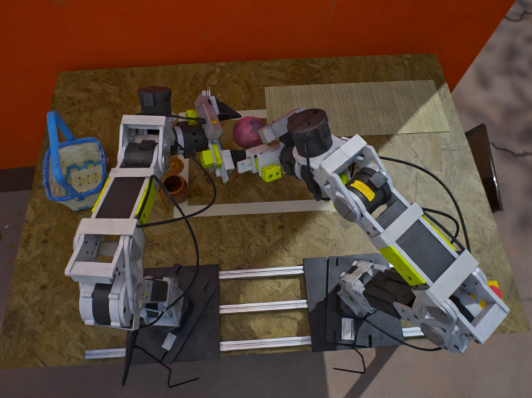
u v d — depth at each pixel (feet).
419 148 3.611
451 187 3.434
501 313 1.521
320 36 4.059
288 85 3.933
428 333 1.762
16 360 2.801
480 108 7.461
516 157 6.979
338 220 3.294
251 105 3.820
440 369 5.440
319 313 2.877
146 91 2.092
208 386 5.343
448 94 3.897
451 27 4.097
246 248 3.184
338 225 3.274
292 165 1.979
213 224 3.274
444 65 4.671
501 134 7.198
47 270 3.096
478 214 3.321
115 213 1.708
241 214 3.315
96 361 2.803
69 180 3.378
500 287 3.047
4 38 3.654
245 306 2.917
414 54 4.134
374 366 5.459
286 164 2.000
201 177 3.469
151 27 3.731
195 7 3.570
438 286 1.514
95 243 1.696
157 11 3.567
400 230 1.590
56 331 2.892
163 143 2.063
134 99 3.853
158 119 2.012
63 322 2.921
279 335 2.890
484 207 3.350
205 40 3.958
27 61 3.957
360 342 2.758
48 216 3.301
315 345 2.780
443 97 3.879
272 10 3.689
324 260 3.054
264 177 2.079
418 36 4.181
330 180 1.621
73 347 2.844
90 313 1.610
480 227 3.269
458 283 1.527
